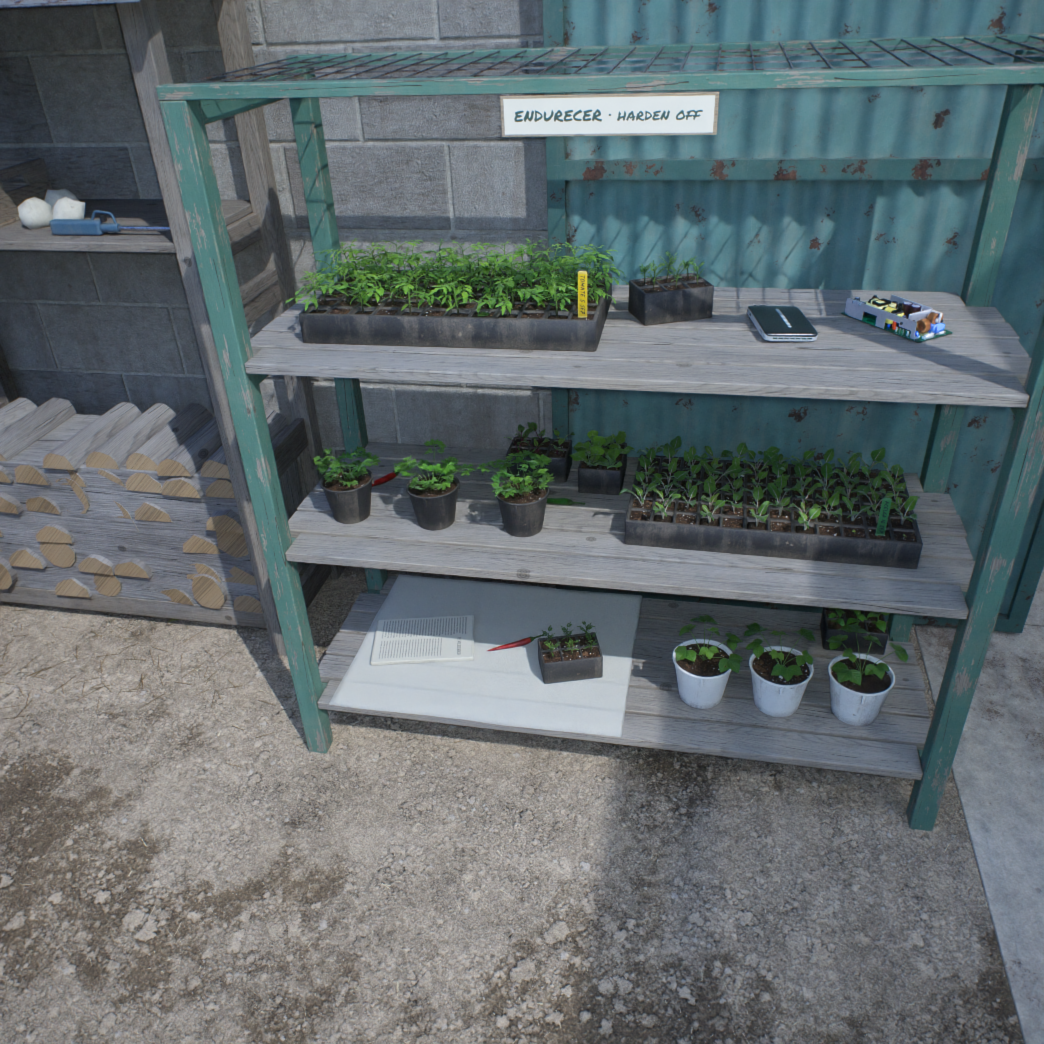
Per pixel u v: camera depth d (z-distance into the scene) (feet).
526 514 5.753
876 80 3.791
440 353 5.170
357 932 5.537
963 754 6.555
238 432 5.402
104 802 6.496
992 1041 4.838
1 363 8.293
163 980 5.322
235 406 5.308
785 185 6.165
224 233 4.856
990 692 7.085
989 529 4.834
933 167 5.893
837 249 6.360
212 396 6.535
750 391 4.632
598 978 5.225
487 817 6.244
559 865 5.889
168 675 7.653
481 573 5.609
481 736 6.901
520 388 7.562
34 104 7.098
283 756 6.807
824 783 6.379
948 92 5.718
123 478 7.350
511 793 6.416
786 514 5.680
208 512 7.361
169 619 8.322
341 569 8.817
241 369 5.165
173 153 4.569
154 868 5.995
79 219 6.224
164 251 6.017
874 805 6.198
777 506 5.655
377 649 6.948
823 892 5.642
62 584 8.091
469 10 6.133
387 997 5.179
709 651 6.064
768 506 5.748
